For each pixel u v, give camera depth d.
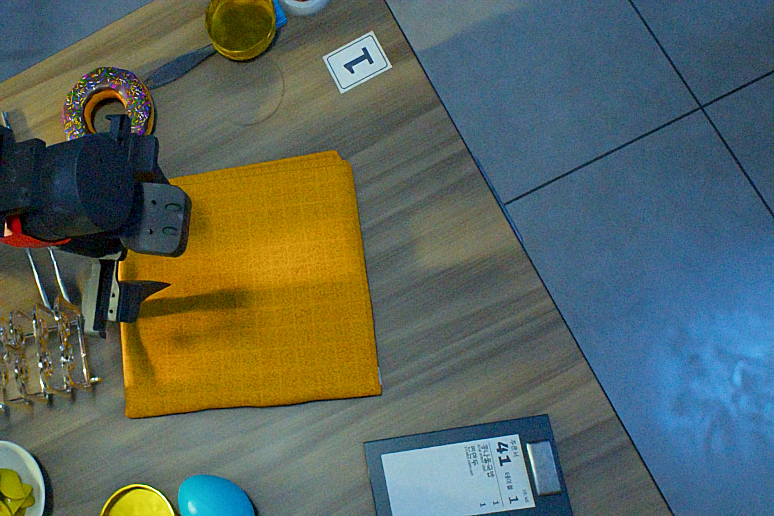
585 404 0.772
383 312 0.832
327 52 0.920
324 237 0.849
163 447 0.841
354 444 0.805
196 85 0.943
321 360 0.819
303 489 0.803
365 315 0.822
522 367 0.792
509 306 0.809
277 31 0.940
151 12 0.980
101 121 0.955
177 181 0.901
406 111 0.884
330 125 0.897
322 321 0.831
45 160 0.581
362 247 0.845
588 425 0.767
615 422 0.763
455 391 0.799
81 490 0.847
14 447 0.847
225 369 0.836
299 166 0.877
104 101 0.961
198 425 0.840
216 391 0.830
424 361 0.812
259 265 0.859
